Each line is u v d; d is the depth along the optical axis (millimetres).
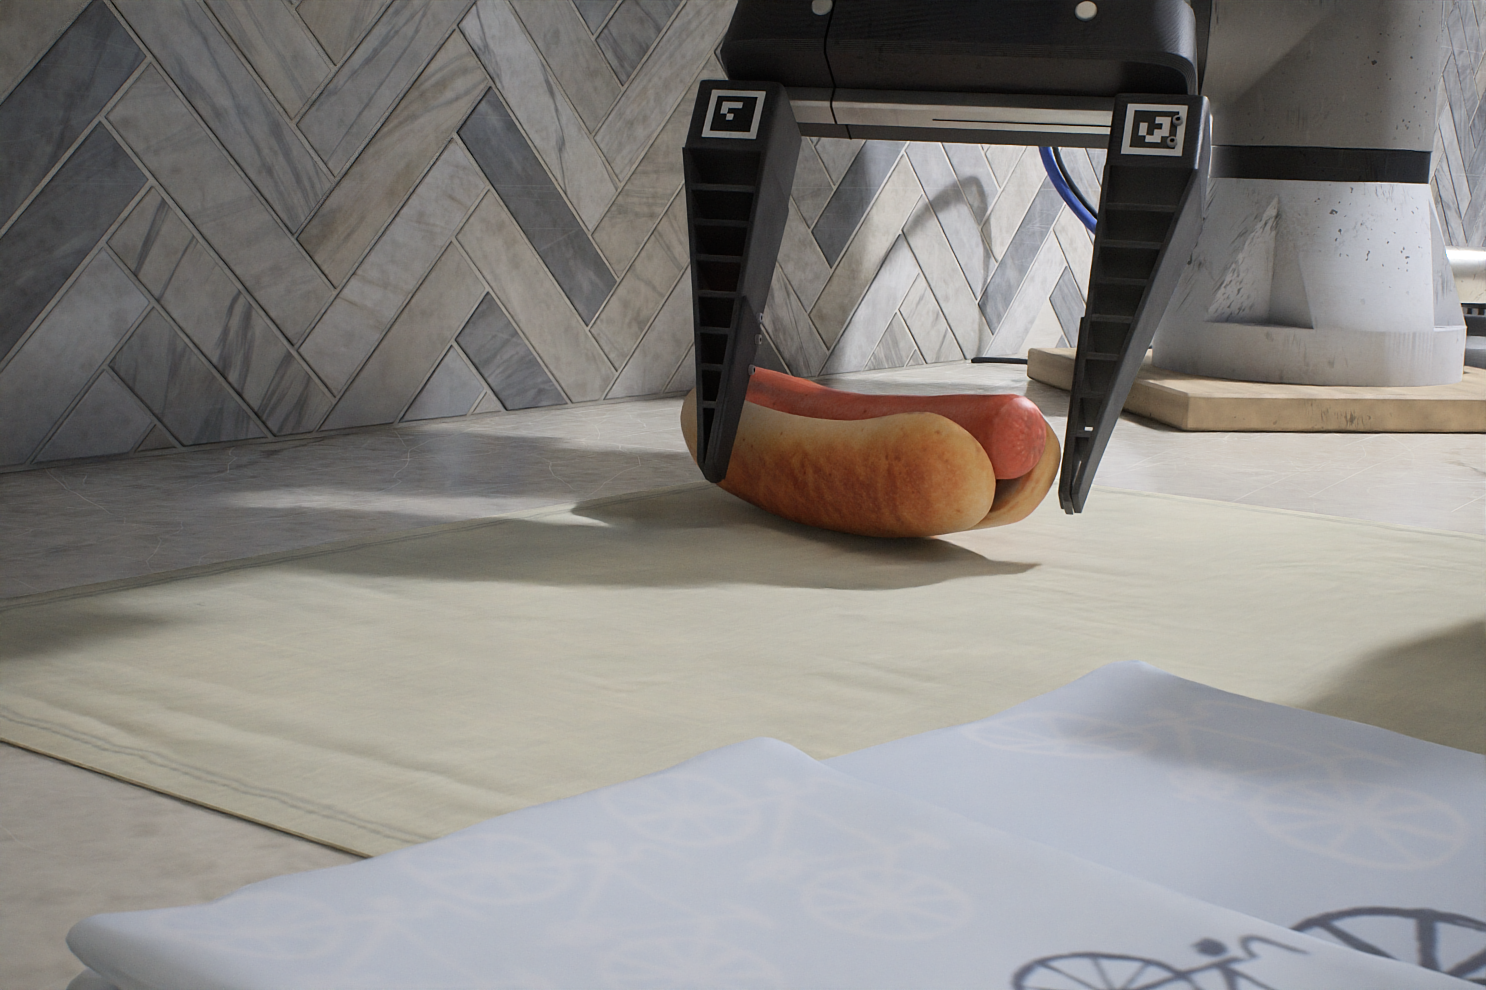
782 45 553
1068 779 281
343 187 683
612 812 243
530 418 756
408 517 543
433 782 313
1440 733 358
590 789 312
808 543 519
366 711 351
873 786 256
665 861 233
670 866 232
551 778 316
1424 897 251
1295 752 294
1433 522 586
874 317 948
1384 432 793
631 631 416
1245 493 629
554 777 317
